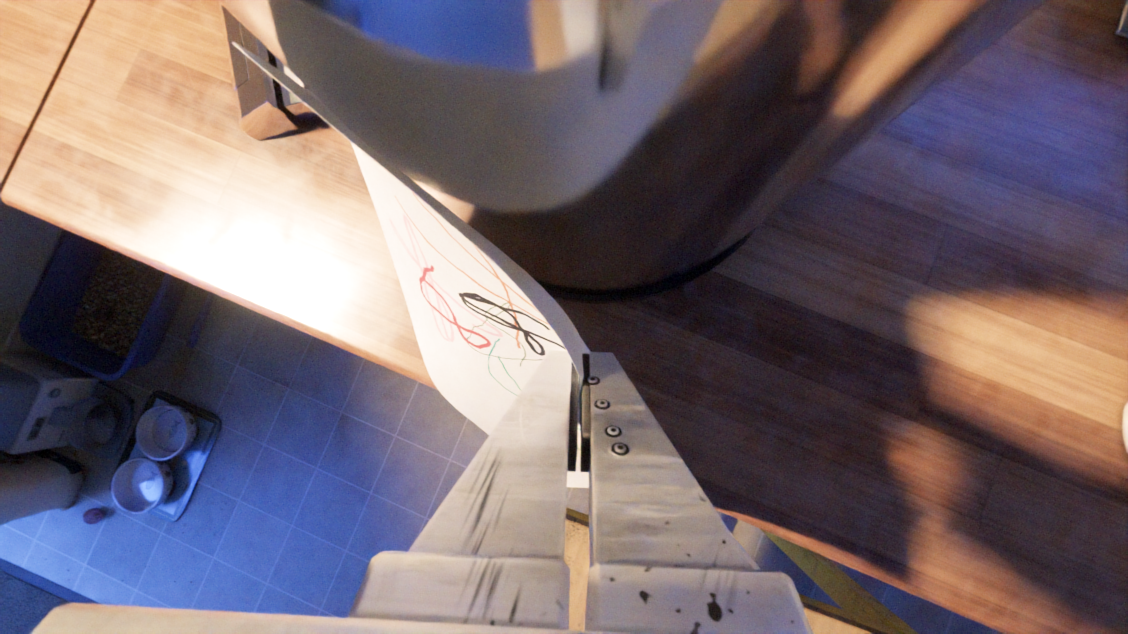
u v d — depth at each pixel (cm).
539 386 12.0
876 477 29.6
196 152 33.7
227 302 127.8
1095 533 28.7
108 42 34.7
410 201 18.2
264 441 124.2
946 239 30.5
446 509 8.7
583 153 9.5
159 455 121.8
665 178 10.9
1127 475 28.8
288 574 121.1
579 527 42.7
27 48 35.0
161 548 123.3
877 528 29.3
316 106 10.0
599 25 5.9
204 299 128.2
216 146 33.6
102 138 34.1
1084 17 31.2
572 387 12.1
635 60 6.5
